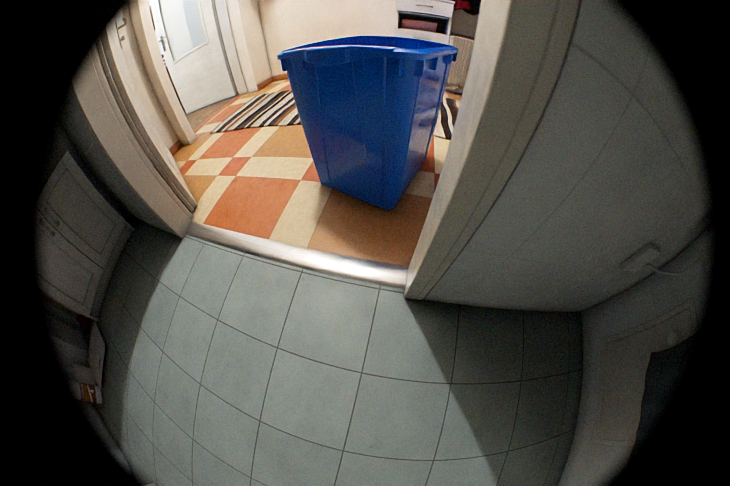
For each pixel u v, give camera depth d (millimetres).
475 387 347
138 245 522
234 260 511
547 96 79
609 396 163
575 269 234
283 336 412
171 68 893
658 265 135
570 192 134
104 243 367
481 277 315
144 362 288
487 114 108
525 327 412
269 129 912
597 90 55
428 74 307
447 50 306
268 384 346
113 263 438
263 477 198
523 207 170
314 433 293
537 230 191
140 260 484
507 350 386
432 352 399
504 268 276
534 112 93
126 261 473
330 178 607
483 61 96
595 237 165
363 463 255
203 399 290
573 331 383
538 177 137
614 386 164
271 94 1262
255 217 593
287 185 667
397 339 417
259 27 999
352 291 477
